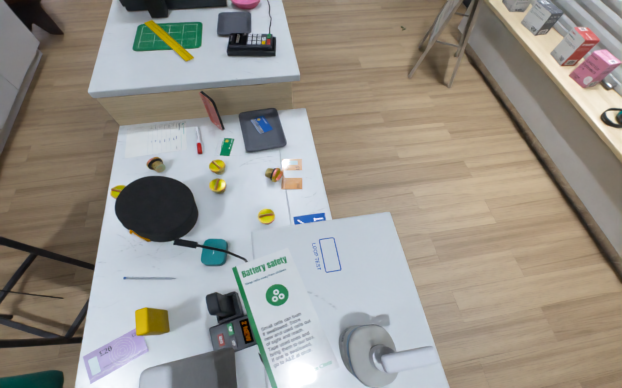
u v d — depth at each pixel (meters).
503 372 1.338
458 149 1.976
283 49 1.015
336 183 1.800
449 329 1.419
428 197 1.780
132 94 0.914
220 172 0.925
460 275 1.553
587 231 1.714
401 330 0.427
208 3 1.106
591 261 1.622
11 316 1.353
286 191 0.919
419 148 1.964
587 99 1.622
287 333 0.418
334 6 2.777
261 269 0.461
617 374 1.351
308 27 2.589
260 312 0.430
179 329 0.715
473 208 1.756
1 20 1.856
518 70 1.982
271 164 0.966
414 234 1.657
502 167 1.918
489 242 1.653
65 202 1.661
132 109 0.967
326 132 1.996
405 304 0.446
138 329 0.610
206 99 0.935
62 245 1.539
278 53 1.003
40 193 1.682
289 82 0.978
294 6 2.747
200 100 0.982
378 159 1.904
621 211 1.500
